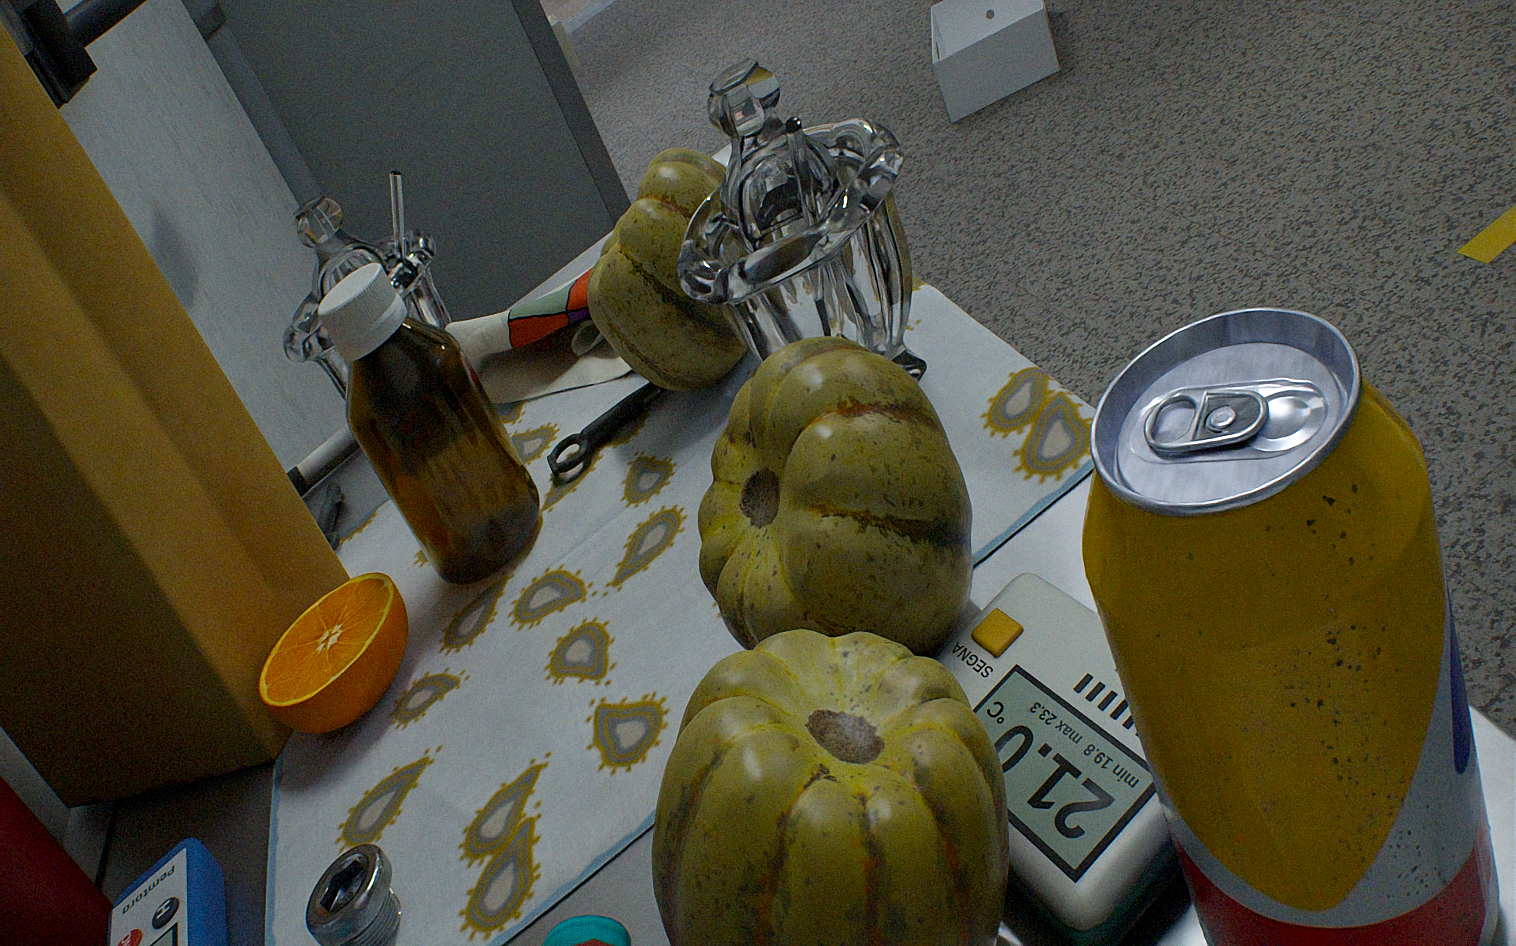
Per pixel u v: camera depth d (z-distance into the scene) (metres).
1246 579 0.217
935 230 2.413
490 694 0.535
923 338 0.566
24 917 0.499
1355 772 0.230
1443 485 1.393
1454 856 0.247
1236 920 0.264
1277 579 0.215
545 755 0.486
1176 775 0.251
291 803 0.551
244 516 0.589
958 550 0.389
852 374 0.386
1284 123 2.077
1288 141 2.033
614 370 0.702
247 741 0.579
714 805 0.280
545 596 0.570
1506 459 1.376
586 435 0.643
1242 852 0.248
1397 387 1.531
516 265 2.190
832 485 0.368
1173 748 0.246
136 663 0.571
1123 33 2.627
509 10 2.059
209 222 1.257
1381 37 2.119
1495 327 1.523
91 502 0.523
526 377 0.744
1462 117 1.852
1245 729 0.229
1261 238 1.883
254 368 1.152
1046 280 2.093
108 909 0.537
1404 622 0.221
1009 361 0.516
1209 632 0.222
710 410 0.617
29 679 0.594
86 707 0.595
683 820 0.290
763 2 4.156
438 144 2.085
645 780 0.447
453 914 0.446
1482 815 0.256
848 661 0.326
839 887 0.268
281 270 1.494
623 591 0.541
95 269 0.538
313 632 0.579
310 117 2.006
